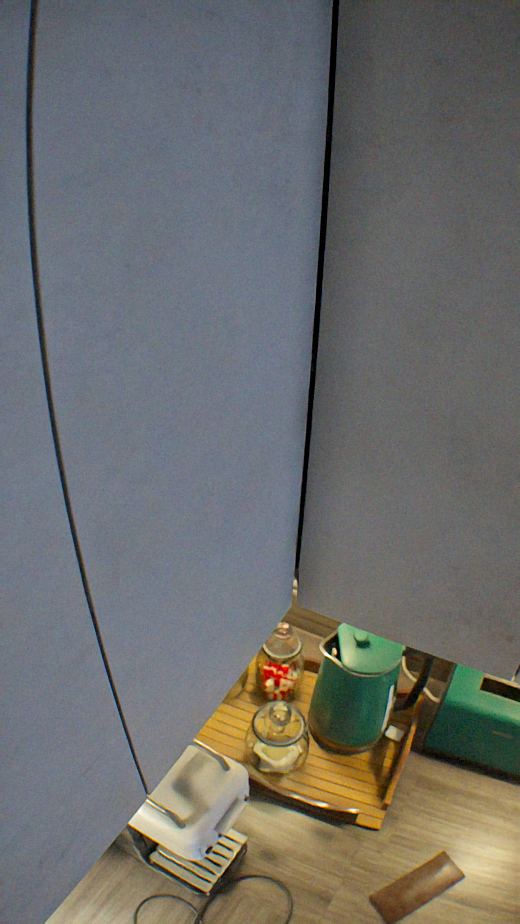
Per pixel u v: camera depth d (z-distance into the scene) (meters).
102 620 0.324
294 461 0.538
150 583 0.364
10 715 0.262
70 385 0.248
